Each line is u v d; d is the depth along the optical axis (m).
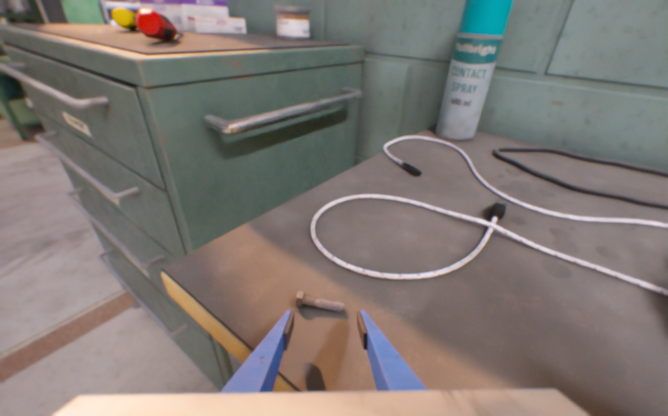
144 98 0.349
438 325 0.199
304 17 0.600
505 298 0.222
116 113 0.417
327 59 0.546
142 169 0.445
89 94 0.451
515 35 0.483
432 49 0.565
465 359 0.180
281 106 0.504
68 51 0.432
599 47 0.431
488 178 0.394
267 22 0.773
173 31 0.464
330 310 0.206
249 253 0.250
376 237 0.277
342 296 0.216
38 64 0.551
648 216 0.331
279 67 0.469
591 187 0.386
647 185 0.399
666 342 0.196
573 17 0.435
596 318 0.210
